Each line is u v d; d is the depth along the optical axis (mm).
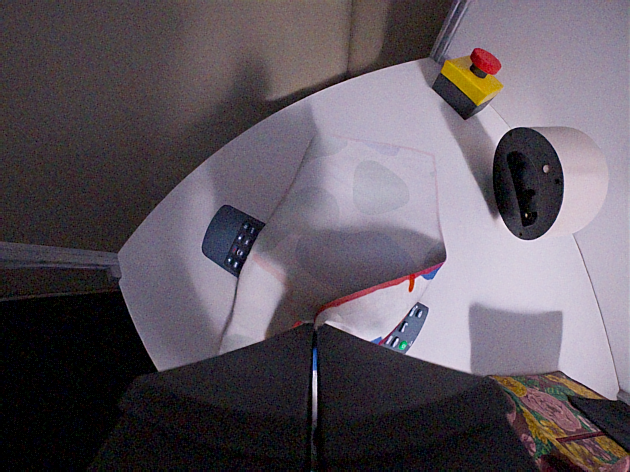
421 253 153
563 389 83
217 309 171
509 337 141
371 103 191
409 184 173
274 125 194
